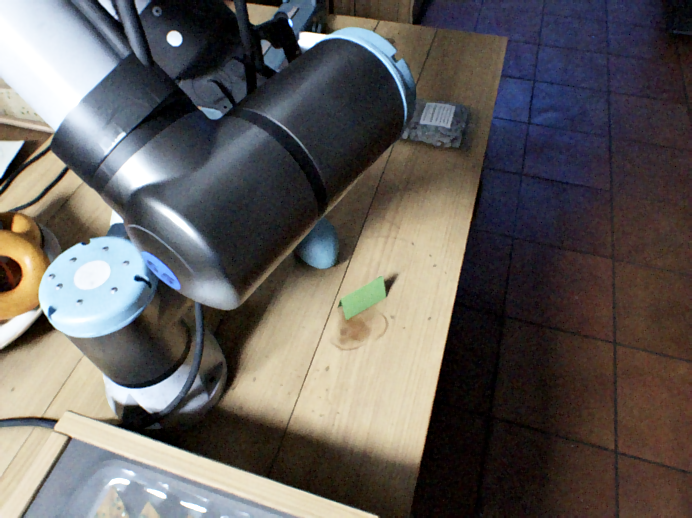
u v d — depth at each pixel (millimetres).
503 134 2062
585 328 1502
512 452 1287
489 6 2730
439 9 2722
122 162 204
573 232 1732
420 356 567
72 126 200
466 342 1484
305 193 234
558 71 2333
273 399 541
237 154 218
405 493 479
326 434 516
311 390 546
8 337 577
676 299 1556
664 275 1612
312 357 571
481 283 1612
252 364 567
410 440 510
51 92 203
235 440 515
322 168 240
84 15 210
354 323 595
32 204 729
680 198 1818
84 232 696
